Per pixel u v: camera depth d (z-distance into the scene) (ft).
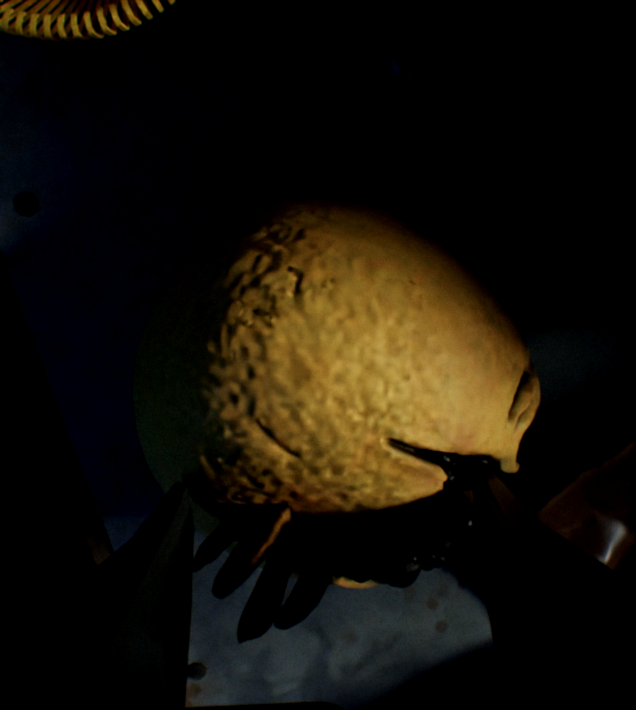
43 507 3.735
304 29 0.802
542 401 0.921
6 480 3.690
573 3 0.758
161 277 0.858
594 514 0.877
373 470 0.590
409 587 0.973
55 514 3.748
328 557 0.625
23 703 0.414
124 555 0.548
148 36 0.795
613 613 0.439
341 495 0.602
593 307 0.896
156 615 0.546
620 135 0.848
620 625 0.429
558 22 0.772
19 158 0.817
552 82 0.830
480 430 0.608
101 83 0.804
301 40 0.805
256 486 0.619
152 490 0.920
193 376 0.614
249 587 0.960
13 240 0.838
